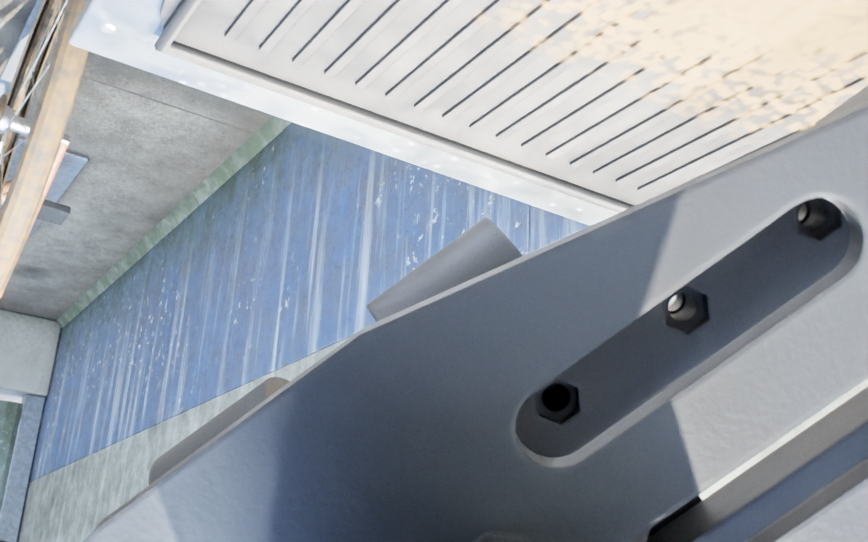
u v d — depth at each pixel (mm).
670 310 99
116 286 3216
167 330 2611
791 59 567
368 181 1779
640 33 557
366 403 79
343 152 1908
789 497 95
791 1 518
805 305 78
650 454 79
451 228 1490
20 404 3660
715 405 79
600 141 675
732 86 602
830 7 521
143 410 2619
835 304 78
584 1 527
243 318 2150
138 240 2981
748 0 519
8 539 3518
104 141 2392
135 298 2973
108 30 589
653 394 94
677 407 79
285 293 1982
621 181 724
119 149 2427
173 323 2581
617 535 80
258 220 2221
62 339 3744
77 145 2419
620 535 80
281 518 80
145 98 2189
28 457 3631
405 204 1636
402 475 80
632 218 77
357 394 79
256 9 551
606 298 78
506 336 78
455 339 78
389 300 122
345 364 78
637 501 80
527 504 80
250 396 125
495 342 78
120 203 2733
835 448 94
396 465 80
